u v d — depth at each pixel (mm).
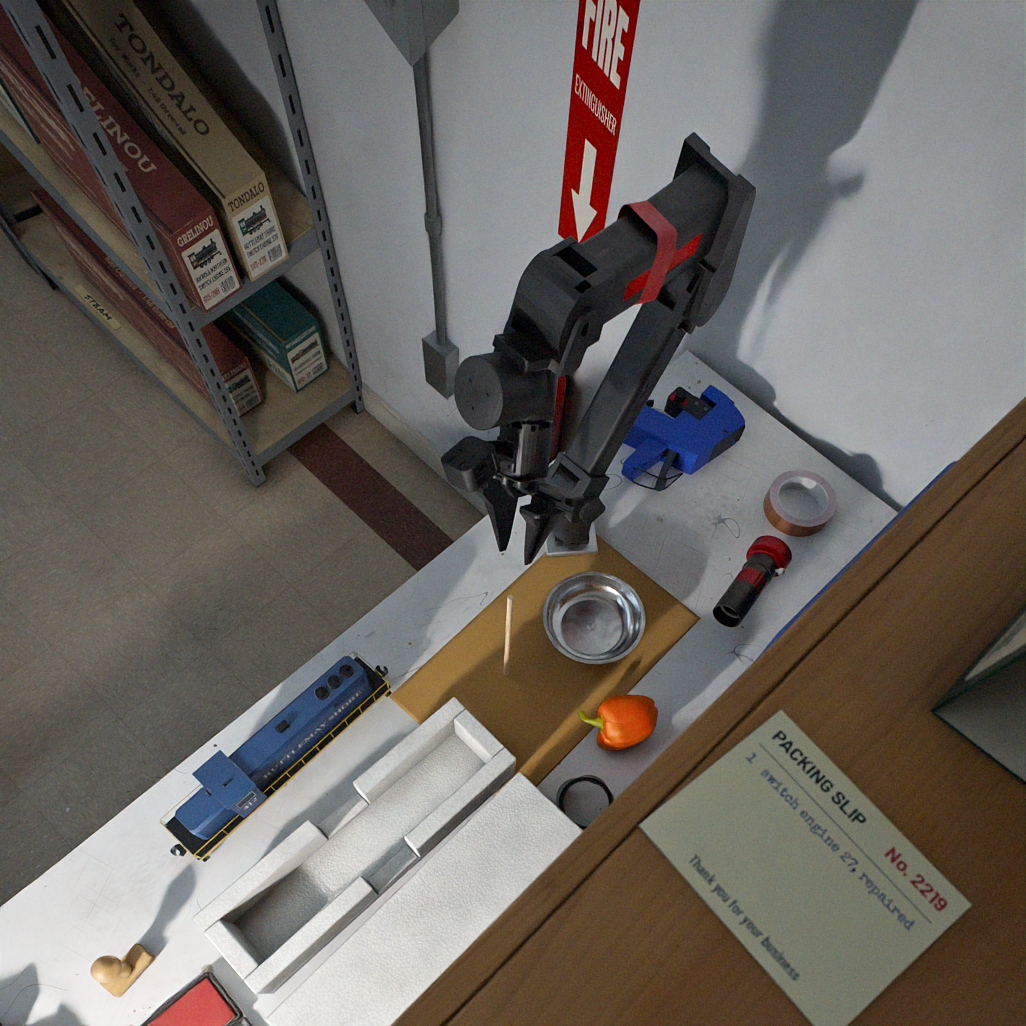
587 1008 342
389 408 2133
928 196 890
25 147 1704
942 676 401
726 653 1039
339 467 2176
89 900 904
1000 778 385
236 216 1570
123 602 2018
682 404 1114
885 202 915
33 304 2276
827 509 1087
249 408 2089
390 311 1795
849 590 414
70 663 1959
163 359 2135
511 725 993
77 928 894
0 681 1936
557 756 983
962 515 432
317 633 2015
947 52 845
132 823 934
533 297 643
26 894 903
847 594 414
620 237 673
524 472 750
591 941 351
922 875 366
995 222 868
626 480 1118
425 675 1010
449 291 1575
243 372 1993
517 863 867
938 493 436
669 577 1072
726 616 1021
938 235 899
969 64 839
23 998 869
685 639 1043
